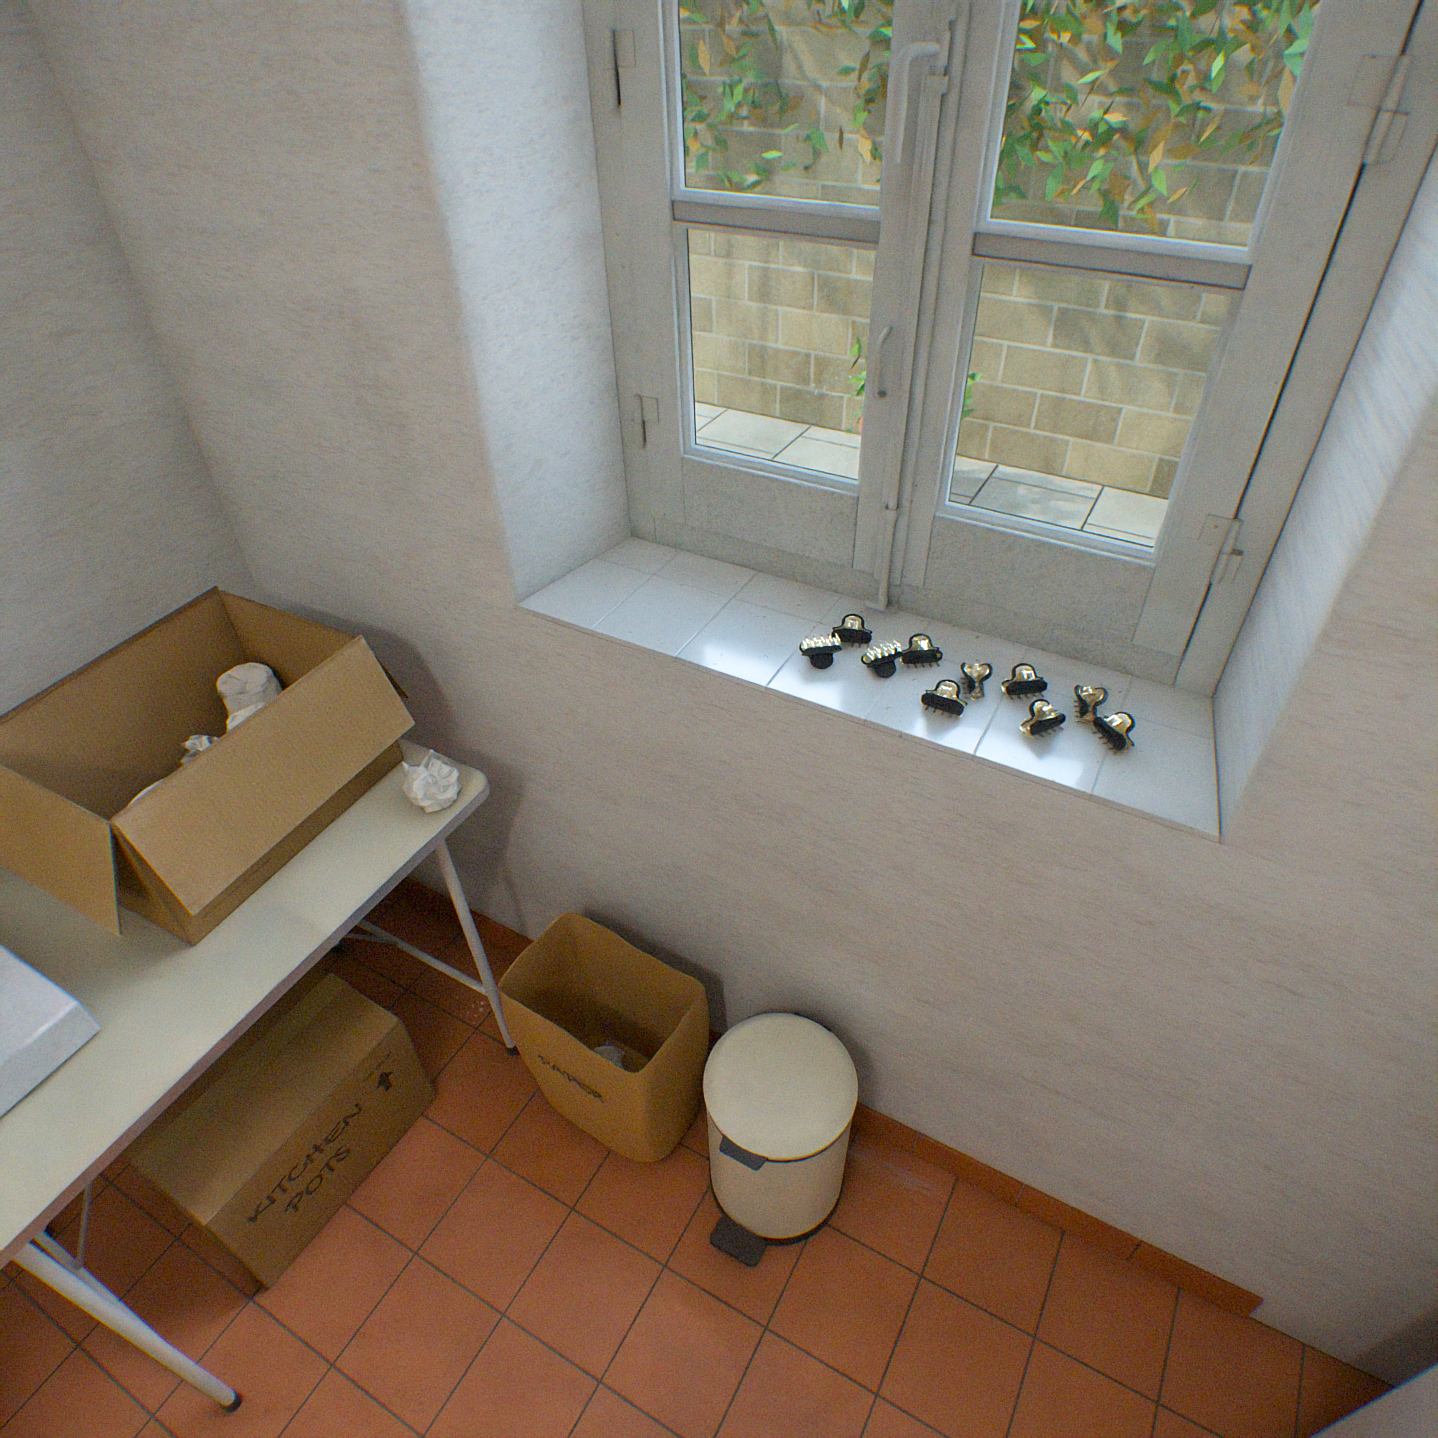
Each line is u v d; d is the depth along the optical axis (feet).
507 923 6.695
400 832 4.545
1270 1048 3.727
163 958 3.992
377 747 4.489
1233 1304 4.909
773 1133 4.569
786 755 4.141
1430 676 2.588
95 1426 4.639
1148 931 3.686
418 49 3.048
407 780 4.665
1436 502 2.334
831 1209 5.356
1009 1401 4.691
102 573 4.775
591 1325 4.998
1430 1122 3.533
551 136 3.588
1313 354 2.961
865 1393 4.734
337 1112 5.168
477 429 3.909
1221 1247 4.705
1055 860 3.711
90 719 4.359
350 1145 5.370
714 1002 5.839
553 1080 5.522
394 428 4.156
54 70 3.884
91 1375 4.815
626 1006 5.960
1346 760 2.859
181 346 4.588
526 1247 5.311
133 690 4.521
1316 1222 4.219
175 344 4.603
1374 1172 3.843
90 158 4.102
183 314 4.430
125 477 4.727
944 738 3.676
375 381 4.037
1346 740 2.822
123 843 3.591
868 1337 4.932
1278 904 3.300
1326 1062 3.621
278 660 4.927
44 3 3.683
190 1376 4.340
